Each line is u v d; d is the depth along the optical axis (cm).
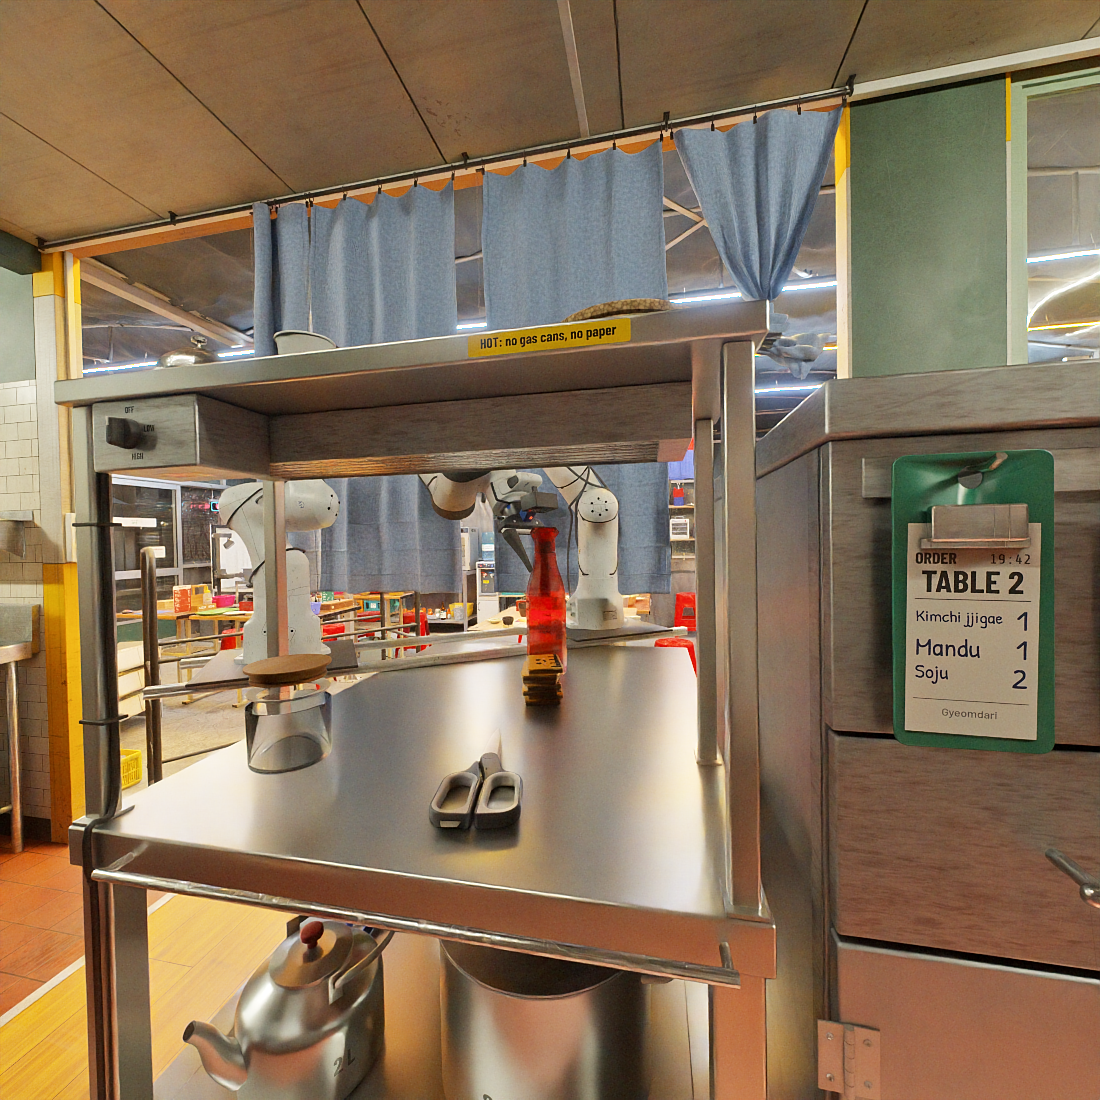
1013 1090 32.5
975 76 132.5
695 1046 58.3
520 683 93.7
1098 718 31.1
